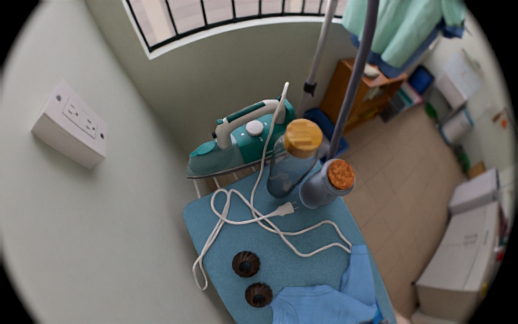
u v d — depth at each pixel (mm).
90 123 149
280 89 903
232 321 326
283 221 343
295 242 324
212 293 350
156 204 346
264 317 255
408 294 722
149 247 235
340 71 875
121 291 117
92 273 93
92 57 193
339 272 286
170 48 432
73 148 121
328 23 281
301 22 518
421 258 851
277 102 309
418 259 857
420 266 818
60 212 86
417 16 174
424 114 1595
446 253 596
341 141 1163
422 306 514
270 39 564
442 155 1290
